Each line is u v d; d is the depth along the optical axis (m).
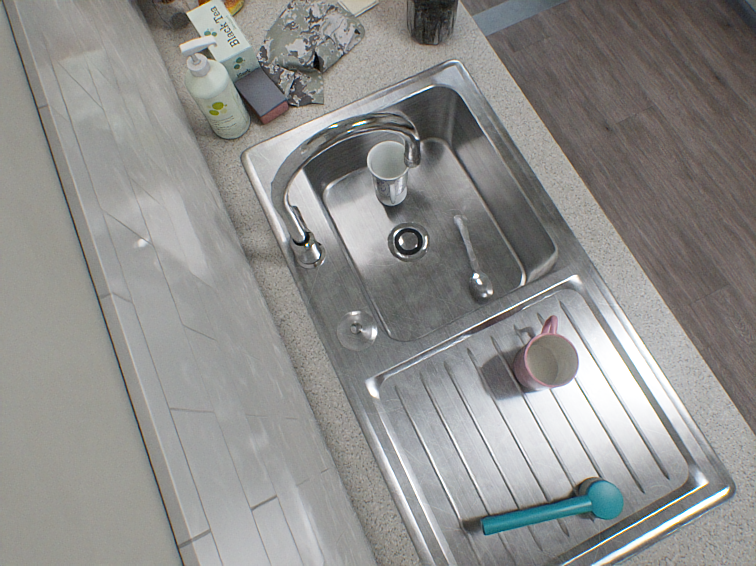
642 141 1.944
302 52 0.987
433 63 0.988
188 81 0.823
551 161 0.918
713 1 2.129
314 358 0.825
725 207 1.854
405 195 1.076
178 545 0.259
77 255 0.301
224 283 0.610
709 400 0.787
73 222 0.316
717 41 2.069
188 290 0.454
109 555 0.207
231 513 0.321
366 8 1.028
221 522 0.301
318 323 0.838
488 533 0.701
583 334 0.827
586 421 0.787
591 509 0.716
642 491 0.755
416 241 1.047
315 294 0.855
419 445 0.784
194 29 1.031
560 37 2.098
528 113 0.949
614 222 1.850
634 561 0.725
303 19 1.026
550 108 2.000
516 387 0.806
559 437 0.782
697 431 0.771
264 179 0.922
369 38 1.011
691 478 0.757
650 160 1.919
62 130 0.342
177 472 0.277
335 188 1.092
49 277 0.260
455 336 0.827
